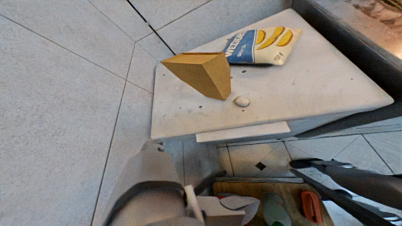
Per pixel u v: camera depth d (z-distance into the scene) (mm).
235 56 344
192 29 508
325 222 511
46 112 232
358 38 262
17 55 222
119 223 57
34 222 185
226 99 353
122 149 340
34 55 242
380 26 243
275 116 281
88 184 253
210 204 94
